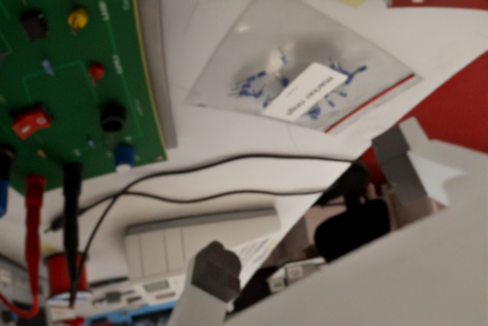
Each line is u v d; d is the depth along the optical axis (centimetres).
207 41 9.4
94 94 6.7
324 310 5.1
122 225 22.6
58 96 5.4
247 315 5.9
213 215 30.0
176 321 8.4
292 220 44.2
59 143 7.4
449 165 6.6
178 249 26.7
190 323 8.9
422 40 14.4
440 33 14.0
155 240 24.9
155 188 19.9
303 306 5.3
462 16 12.6
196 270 9.2
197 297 9.2
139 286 23.9
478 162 6.3
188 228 27.7
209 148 18.5
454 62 17.1
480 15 12.6
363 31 12.7
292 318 5.3
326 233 143.7
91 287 32.8
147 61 7.9
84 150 9.1
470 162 6.4
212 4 7.5
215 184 24.3
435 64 17.0
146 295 29.4
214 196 26.3
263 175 26.5
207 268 9.1
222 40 9.8
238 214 32.1
